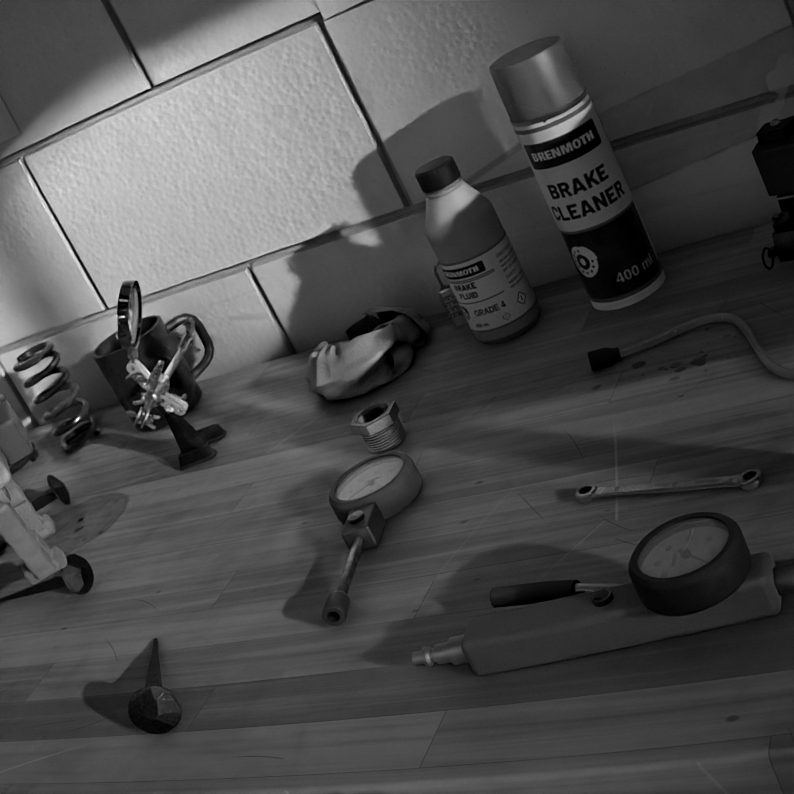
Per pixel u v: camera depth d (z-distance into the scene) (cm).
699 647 65.7
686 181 111.7
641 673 66.1
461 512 89.9
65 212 138.3
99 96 128.8
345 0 113.9
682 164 111.1
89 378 150.1
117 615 100.0
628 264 106.0
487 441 97.5
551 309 114.1
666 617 66.5
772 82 104.2
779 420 81.1
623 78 108.9
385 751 70.1
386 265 127.4
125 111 128.7
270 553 97.6
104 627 99.1
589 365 100.9
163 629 94.5
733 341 93.3
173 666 88.9
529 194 117.9
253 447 117.6
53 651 99.4
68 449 140.4
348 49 116.6
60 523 123.1
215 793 73.7
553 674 69.5
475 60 112.8
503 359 109.4
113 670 92.3
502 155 116.8
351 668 78.9
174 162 129.9
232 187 129.0
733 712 60.3
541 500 86.3
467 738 67.9
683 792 59.9
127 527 114.6
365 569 89.0
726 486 77.0
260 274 133.4
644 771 60.1
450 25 111.9
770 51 103.0
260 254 132.1
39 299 146.4
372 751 70.6
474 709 69.9
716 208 112.0
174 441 128.4
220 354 141.0
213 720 80.6
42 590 108.5
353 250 127.9
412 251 125.5
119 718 85.9
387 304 129.8
